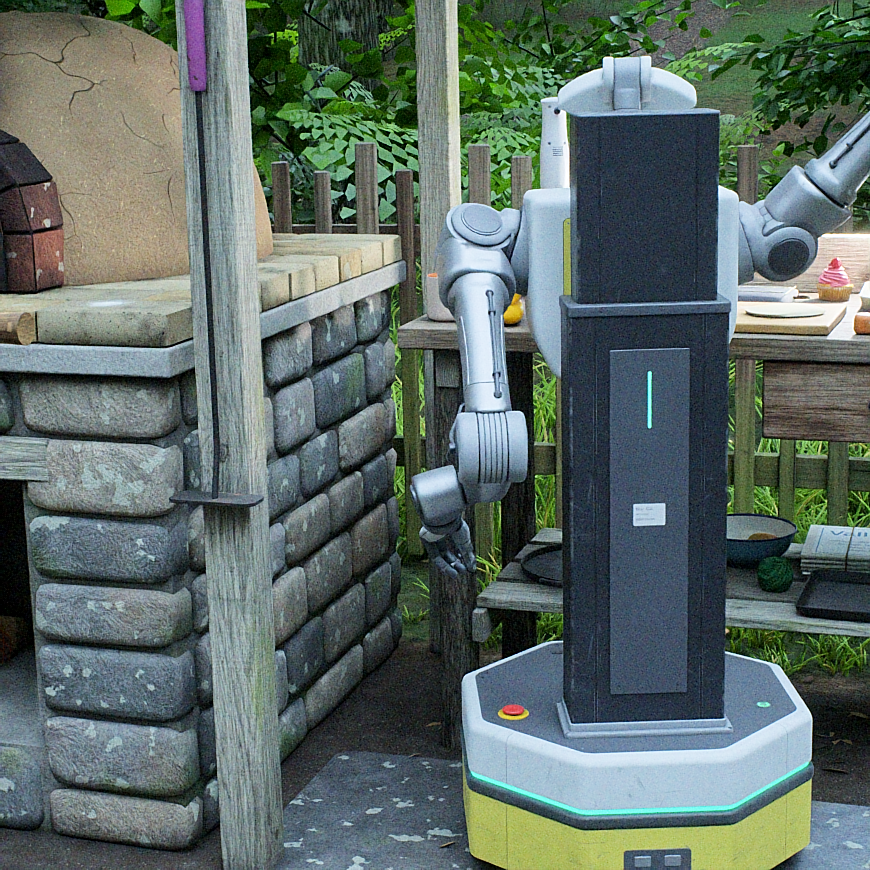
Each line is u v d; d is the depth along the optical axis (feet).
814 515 15.324
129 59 10.233
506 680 9.385
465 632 10.476
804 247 8.770
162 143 10.018
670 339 8.187
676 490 8.342
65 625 9.240
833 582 10.490
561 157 10.283
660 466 8.314
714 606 8.483
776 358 9.400
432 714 11.208
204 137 8.282
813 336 9.389
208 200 8.347
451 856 9.233
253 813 9.017
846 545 10.789
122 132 9.880
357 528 11.556
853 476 13.067
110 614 9.138
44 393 8.987
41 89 9.802
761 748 8.522
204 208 8.283
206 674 9.390
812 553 10.649
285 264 10.421
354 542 11.535
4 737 9.674
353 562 11.554
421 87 11.486
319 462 10.840
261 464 8.752
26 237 9.339
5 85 9.784
